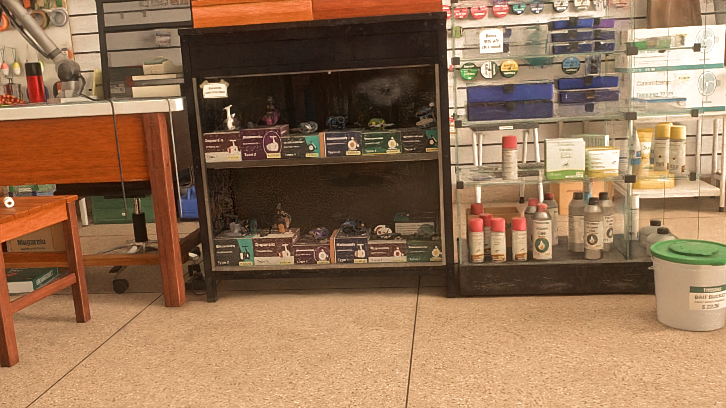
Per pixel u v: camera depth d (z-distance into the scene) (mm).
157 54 3178
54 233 3086
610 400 1698
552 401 1710
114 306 2619
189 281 2771
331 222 2865
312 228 2879
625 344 2016
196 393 1864
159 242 2523
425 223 2626
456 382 1841
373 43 2351
